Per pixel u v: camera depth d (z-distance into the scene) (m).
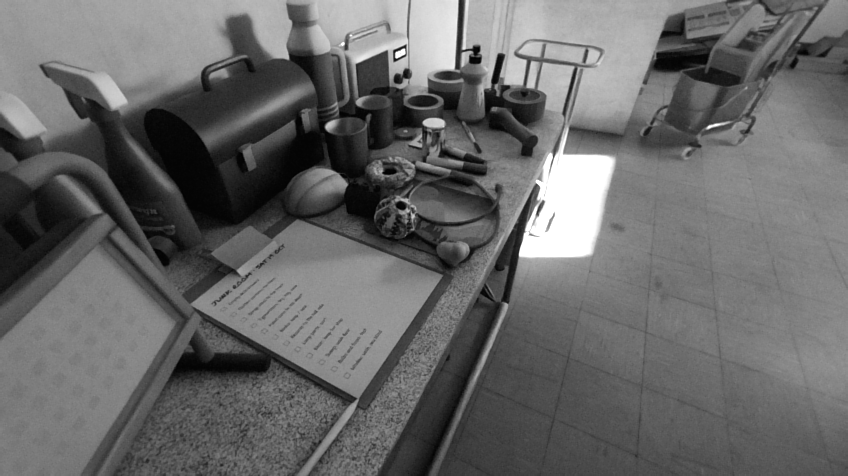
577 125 2.628
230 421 0.423
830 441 1.137
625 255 1.713
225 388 0.451
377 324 0.516
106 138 0.518
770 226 1.872
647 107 2.941
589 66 1.310
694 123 2.305
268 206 0.717
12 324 0.240
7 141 0.430
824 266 1.671
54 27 0.532
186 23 0.678
